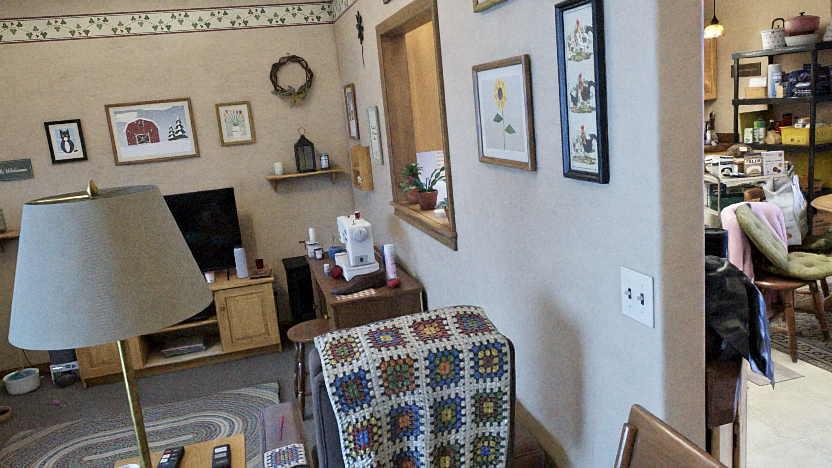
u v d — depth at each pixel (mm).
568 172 1595
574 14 1475
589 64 1445
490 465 1604
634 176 1360
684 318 1364
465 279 2573
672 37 1244
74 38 4275
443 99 2493
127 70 4393
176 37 4442
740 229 3693
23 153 4306
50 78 4276
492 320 2337
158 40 4414
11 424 3814
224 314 4378
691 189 1314
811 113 5265
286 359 4414
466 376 1538
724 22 6645
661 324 1353
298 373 3492
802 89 5520
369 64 3730
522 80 1786
